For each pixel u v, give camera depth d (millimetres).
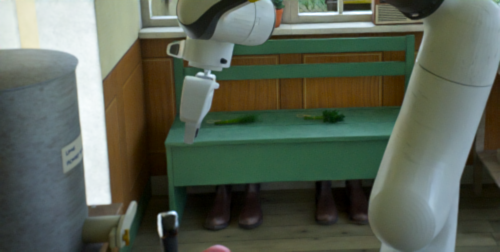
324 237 3127
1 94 1030
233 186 3572
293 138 3034
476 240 3099
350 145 3087
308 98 3483
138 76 3302
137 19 3314
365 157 3103
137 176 3242
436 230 976
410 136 1004
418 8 959
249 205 3280
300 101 3484
